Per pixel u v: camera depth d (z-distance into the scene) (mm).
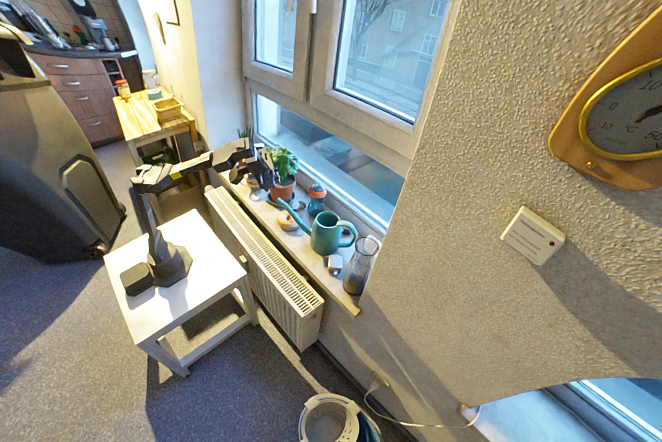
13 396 897
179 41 1052
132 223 1666
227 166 655
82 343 1036
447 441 724
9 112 913
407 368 713
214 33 932
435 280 492
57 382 925
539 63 225
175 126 1190
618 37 185
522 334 375
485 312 424
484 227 368
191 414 920
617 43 186
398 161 720
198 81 1039
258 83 1089
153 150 2278
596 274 260
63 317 1108
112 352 1033
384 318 691
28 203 994
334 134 878
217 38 955
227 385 1046
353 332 882
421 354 629
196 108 1208
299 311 825
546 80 227
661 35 168
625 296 247
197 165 652
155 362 1047
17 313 1103
